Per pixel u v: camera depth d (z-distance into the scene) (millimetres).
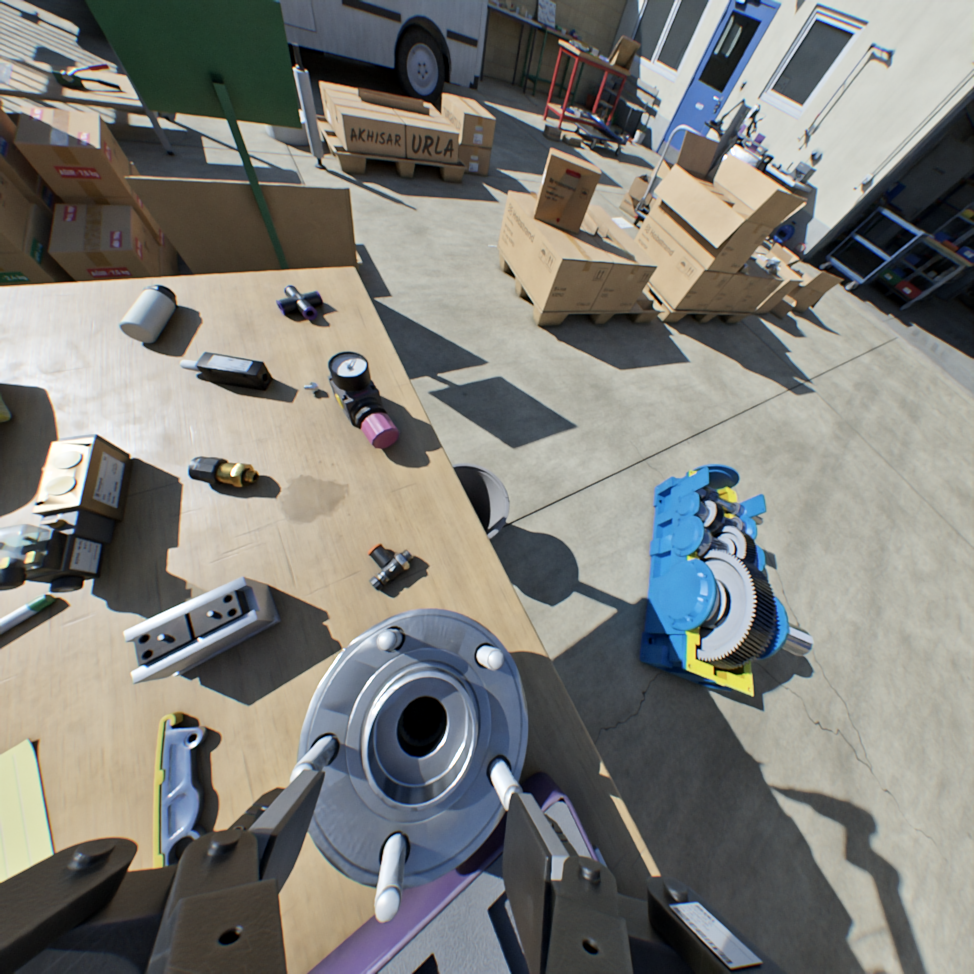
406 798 156
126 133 1934
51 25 2434
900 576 1778
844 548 1763
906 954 901
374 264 1899
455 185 2799
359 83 3636
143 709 199
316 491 301
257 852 54
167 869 52
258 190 1061
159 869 51
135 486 261
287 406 337
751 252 2100
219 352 347
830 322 3797
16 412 262
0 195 939
